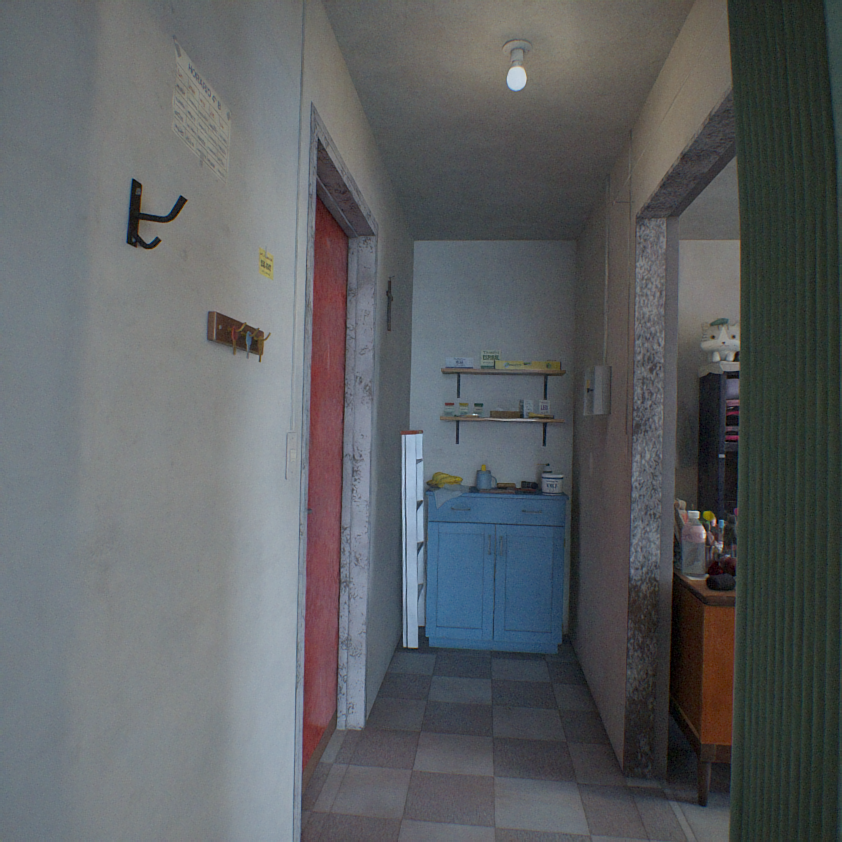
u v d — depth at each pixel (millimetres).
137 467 872
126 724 854
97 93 758
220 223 1124
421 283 4045
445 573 3607
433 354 4031
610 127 2441
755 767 1023
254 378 1311
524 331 3972
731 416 3523
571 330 3941
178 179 967
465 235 3911
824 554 834
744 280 1091
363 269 2655
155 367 915
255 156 1283
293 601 1618
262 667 1395
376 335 2751
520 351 3973
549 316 3957
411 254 3931
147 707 909
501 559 3568
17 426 643
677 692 2369
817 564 837
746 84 1061
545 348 3957
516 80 1911
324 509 2360
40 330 673
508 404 3977
